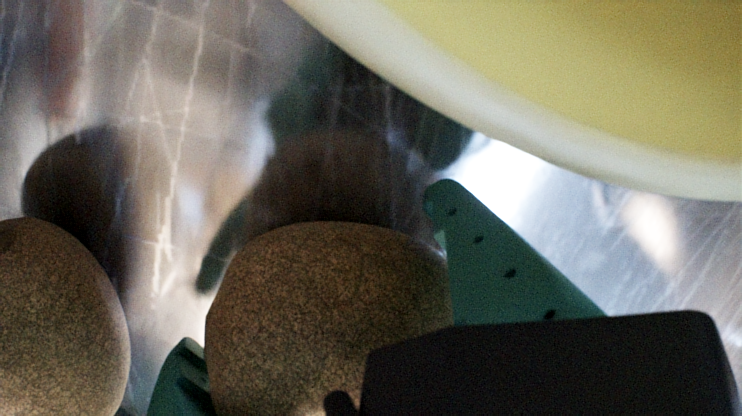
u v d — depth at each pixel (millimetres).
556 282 69
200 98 106
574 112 66
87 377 100
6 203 117
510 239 80
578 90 71
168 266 126
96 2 95
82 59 101
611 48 78
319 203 118
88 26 97
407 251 101
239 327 92
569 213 120
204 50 101
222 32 99
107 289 111
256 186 116
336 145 111
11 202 117
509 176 115
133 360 142
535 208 119
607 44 78
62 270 98
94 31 98
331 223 104
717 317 136
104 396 105
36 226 104
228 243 123
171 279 128
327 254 95
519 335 50
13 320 87
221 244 123
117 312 113
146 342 138
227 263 126
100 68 102
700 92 72
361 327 92
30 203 117
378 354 56
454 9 74
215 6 97
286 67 103
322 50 101
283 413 92
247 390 92
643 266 127
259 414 93
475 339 51
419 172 114
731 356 144
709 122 67
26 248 96
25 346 88
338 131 110
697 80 74
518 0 79
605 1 82
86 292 101
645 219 121
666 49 78
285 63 103
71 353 96
